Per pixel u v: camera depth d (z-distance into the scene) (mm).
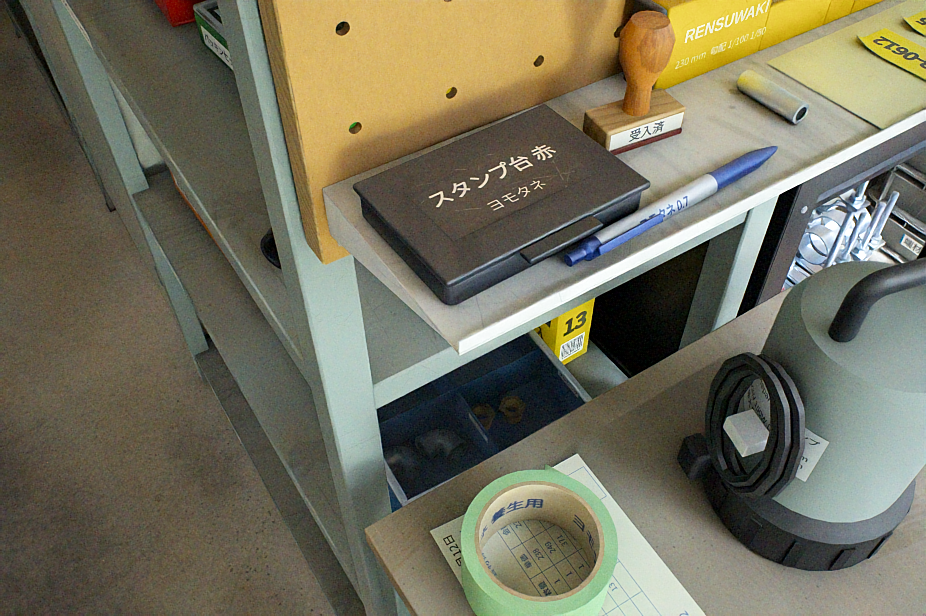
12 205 2140
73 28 1137
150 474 1588
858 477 482
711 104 443
